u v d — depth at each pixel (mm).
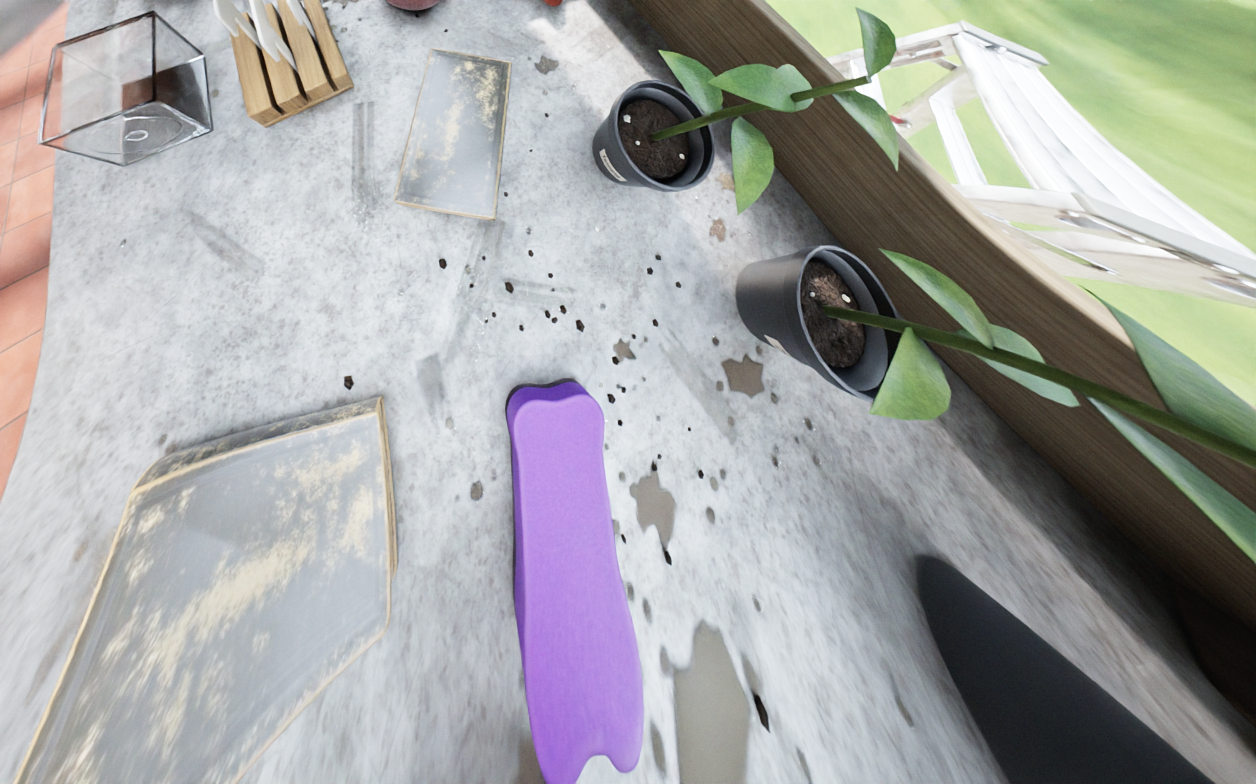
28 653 132
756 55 281
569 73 335
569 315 222
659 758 133
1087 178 487
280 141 267
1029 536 181
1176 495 168
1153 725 163
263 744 117
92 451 154
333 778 125
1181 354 111
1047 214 473
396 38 335
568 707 121
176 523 135
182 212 227
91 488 149
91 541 142
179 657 122
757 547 161
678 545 158
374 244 235
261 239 226
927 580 163
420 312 214
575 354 208
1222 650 174
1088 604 174
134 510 135
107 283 194
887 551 168
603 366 205
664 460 177
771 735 140
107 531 143
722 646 146
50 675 130
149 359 177
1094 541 185
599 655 126
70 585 137
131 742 117
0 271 744
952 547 173
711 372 205
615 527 159
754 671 145
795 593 156
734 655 146
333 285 217
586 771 130
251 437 155
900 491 180
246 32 261
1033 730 142
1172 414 104
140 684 120
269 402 175
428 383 192
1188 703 168
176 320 190
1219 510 101
